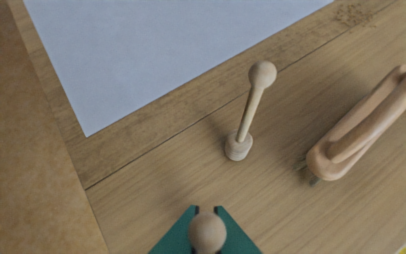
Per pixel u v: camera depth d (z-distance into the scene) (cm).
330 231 16.0
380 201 16.8
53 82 23.2
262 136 19.6
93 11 28.2
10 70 124.5
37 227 86.4
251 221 16.5
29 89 117.8
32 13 28.5
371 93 16.6
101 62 24.2
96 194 17.8
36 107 112.3
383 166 18.0
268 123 20.1
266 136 19.6
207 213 6.9
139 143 19.7
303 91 21.6
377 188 17.2
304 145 19.1
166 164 18.7
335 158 14.0
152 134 20.1
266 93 21.6
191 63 23.6
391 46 23.8
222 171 18.3
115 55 24.6
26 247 83.4
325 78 22.2
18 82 120.3
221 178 18.0
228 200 17.2
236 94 21.7
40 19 27.9
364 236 15.8
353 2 27.3
